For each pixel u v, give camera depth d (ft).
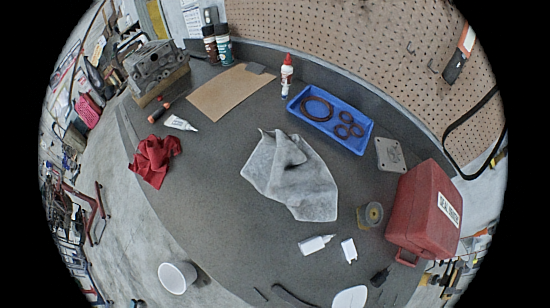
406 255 0.759
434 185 0.610
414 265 0.637
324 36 1.082
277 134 1.223
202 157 1.231
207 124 1.403
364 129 1.390
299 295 0.723
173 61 1.396
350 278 0.758
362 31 0.805
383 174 1.165
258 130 1.366
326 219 0.973
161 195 1.049
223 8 1.332
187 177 1.141
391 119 1.274
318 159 1.214
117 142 4.794
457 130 0.597
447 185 0.594
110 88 6.493
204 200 1.058
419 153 1.213
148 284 2.212
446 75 0.389
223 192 1.095
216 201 1.060
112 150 4.566
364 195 1.080
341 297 0.667
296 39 1.287
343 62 1.198
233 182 1.135
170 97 1.653
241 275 0.803
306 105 1.517
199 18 1.648
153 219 3.413
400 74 0.857
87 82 3.515
